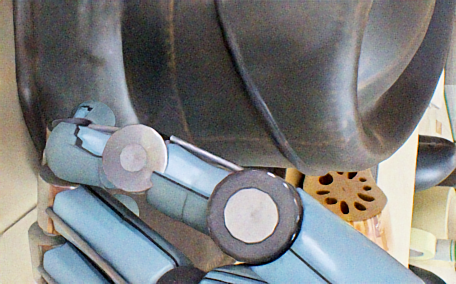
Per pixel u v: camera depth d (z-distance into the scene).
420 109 0.392
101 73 0.346
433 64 0.399
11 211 0.304
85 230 0.208
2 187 0.300
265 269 0.176
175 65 0.339
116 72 0.352
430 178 0.824
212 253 0.441
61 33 0.320
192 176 0.193
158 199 0.195
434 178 0.825
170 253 0.189
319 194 0.583
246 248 0.179
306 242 0.173
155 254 0.191
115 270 0.196
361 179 0.579
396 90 0.395
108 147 0.201
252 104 0.329
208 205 0.185
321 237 0.173
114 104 0.357
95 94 0.345
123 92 0.358
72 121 0.211
